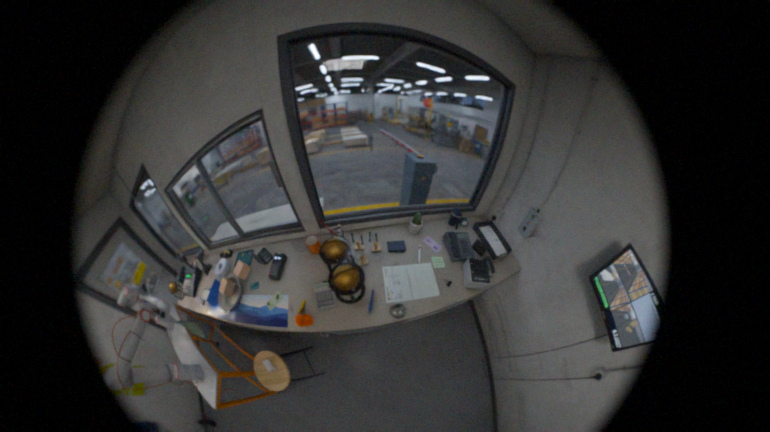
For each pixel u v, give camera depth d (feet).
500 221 3.040
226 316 1.761
